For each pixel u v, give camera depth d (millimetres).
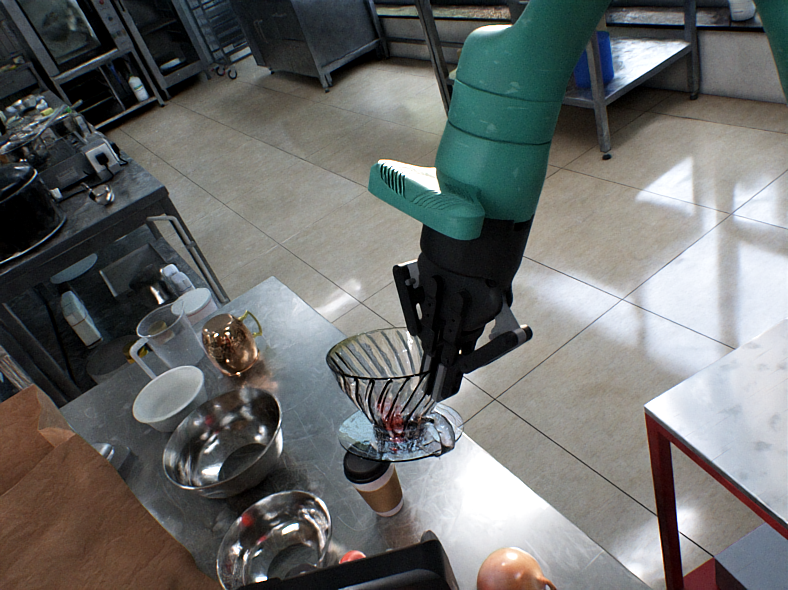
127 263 3434
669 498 1128
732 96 3220
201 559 943
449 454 948
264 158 4676
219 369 1265
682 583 1304
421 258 495
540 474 1886
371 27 5479
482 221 384
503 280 449
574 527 798
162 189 2283
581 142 3359
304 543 903
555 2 347
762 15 597
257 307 1438
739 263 2301
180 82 7552
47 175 2550
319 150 4454
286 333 1323
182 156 5330
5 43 6683
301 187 4058
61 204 2480
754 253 2316
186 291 2786
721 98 3252
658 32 3358
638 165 3013
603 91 2950
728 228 2466
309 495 882
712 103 3242
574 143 3374
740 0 2947
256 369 1260
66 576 693
